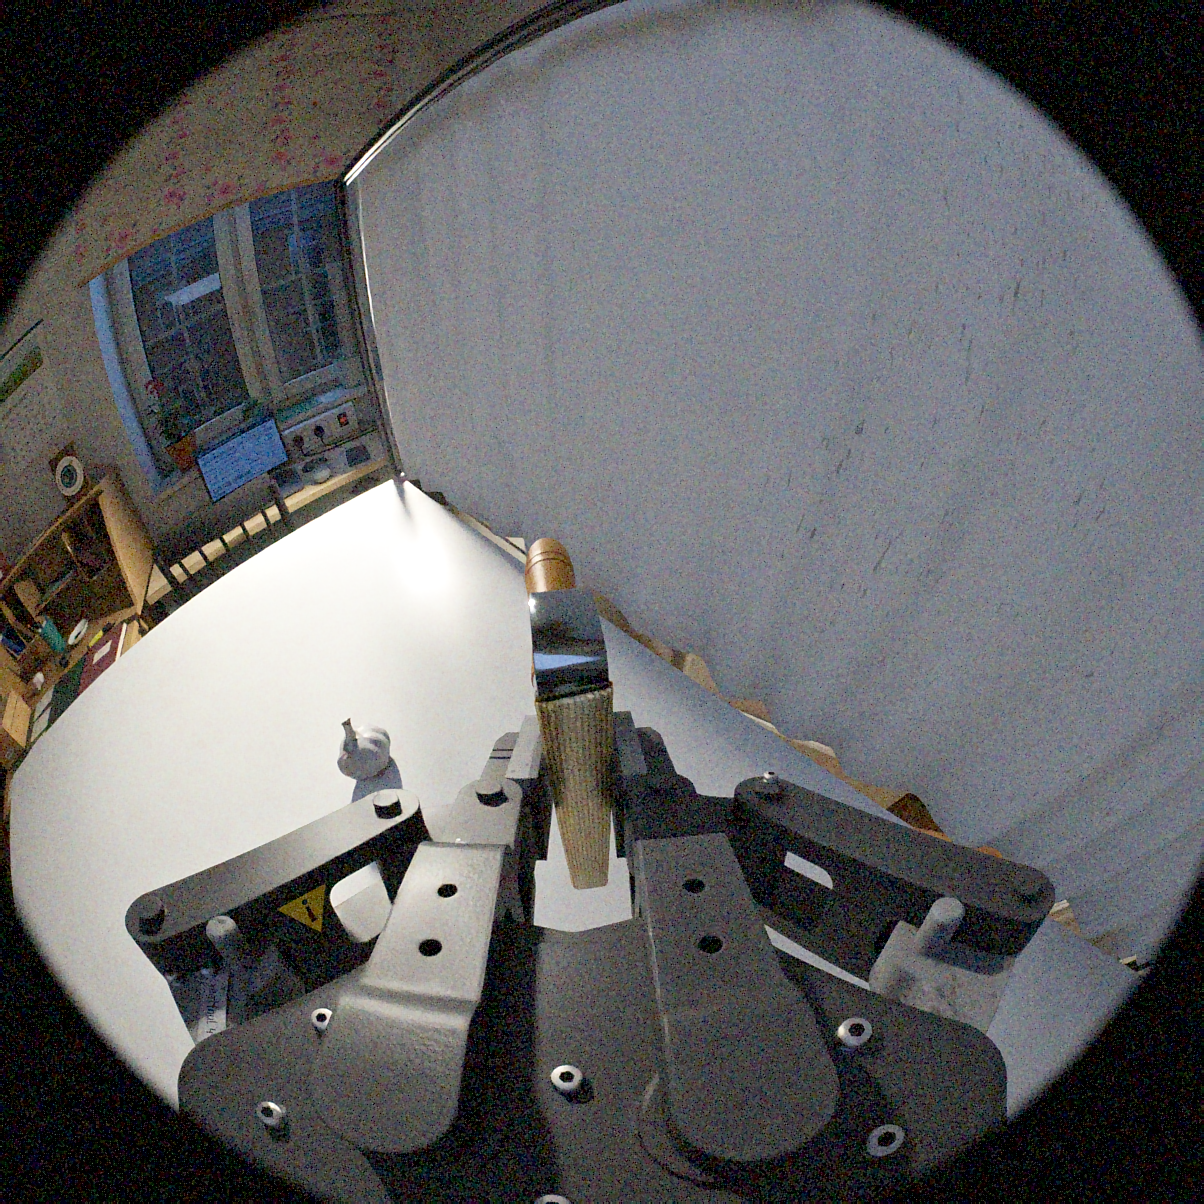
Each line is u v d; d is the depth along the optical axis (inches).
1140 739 4.01
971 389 5.47
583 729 3.00
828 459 8.93
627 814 2.78
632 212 8.64
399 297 19.09
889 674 11.18
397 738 15.38
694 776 14.29
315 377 51.33
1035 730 7.49
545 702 2.91
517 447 18.87
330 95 16.17
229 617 20.44
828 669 12.13
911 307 5.74
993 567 7.12
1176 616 2.83
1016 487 5.97
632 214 8.68
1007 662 7.44
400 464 45.64
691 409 11.43
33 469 14.61
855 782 37.75
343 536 26.04
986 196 2.67
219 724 14.96
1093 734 5.54
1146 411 2.28
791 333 8.21
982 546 7.29
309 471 42.08
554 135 7.68
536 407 17.03
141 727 13.89
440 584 22.05
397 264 17.40
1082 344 3.06
